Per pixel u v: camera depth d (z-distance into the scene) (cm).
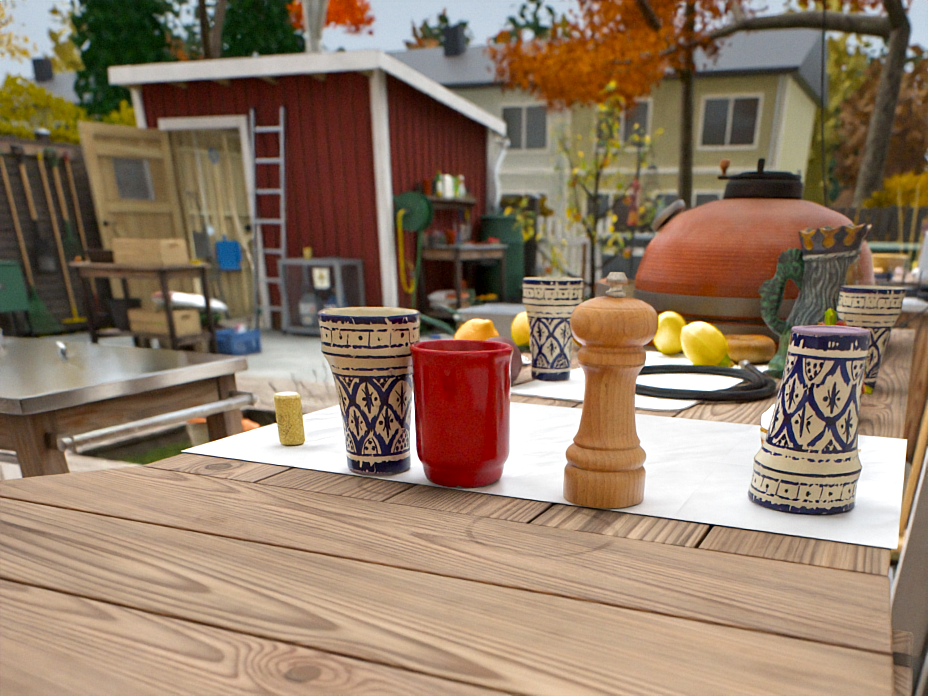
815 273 110.0
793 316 114.0
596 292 155.4
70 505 60.3
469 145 980.8
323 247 899.4
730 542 55.1
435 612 44.5
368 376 63.6
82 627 42.3
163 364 166.9
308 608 44.8
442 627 42.9
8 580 48.1
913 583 196.5
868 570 50.9
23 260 833.2
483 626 43.0
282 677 37.9
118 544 53.2
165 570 49.3
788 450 59.4
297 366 720.5
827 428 58.0
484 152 1019.1
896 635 49.5
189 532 55.4
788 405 58.8
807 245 109.6
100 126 852.5
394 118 840.6
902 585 197.7
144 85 900.8
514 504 62.0
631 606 45.7
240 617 43.6
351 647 40.7
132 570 49.3
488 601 45.9
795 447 59.0
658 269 142.8
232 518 58.2
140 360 171.3
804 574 50.2
